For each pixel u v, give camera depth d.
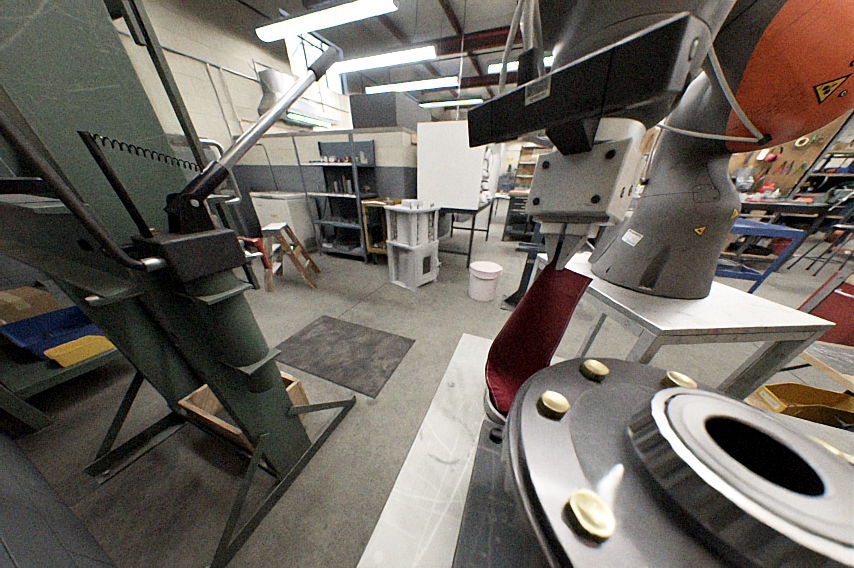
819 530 0.068
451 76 4.926
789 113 0.341
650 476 0.100
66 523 0.746
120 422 0.980
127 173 0.392
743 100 0.359
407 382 1.410
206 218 0.432
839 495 0.076
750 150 0.408
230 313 0.490
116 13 0.432
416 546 0.185
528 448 0.114
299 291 2.459
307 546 0.782
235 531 0.805
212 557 0.750
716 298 0.507
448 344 1.737
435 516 0.202
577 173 0.190
